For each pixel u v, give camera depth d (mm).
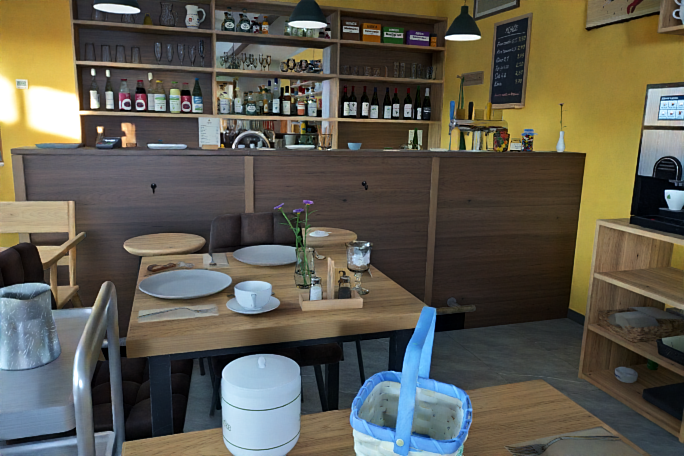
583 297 3426
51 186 2450
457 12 4773
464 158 3092
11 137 4239
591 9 3234
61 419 800
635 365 2796
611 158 3167
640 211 2354
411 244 3091
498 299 3359
